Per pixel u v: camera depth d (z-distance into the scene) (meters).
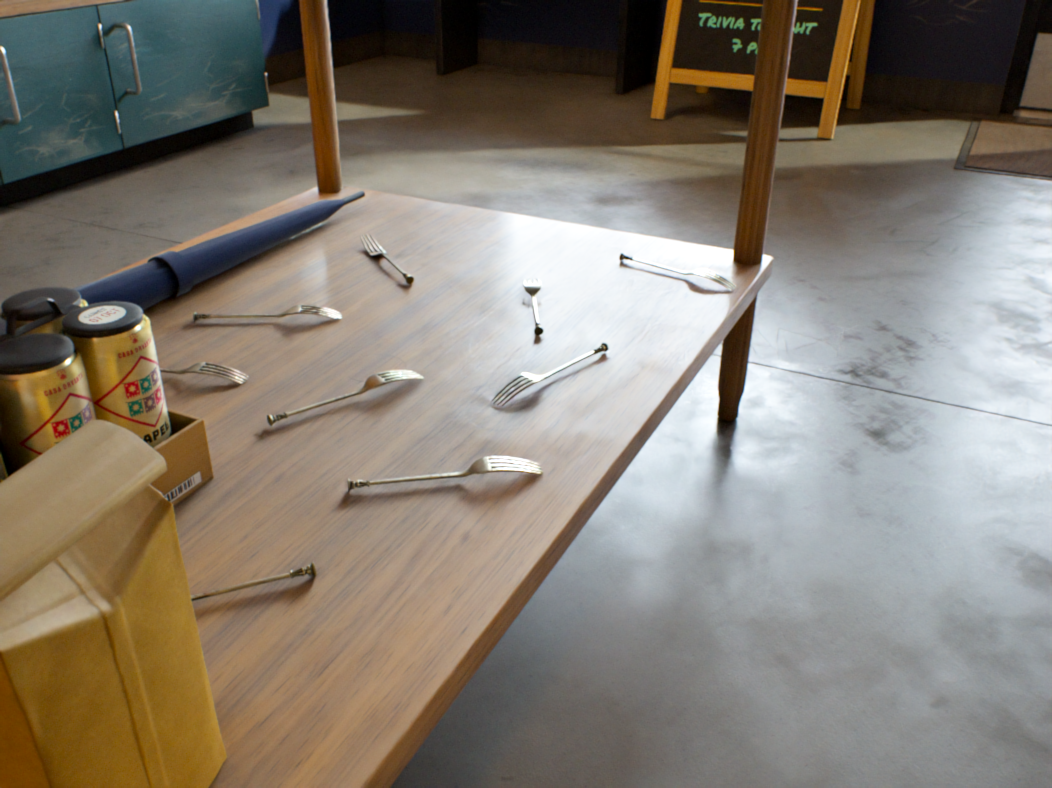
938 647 1.027
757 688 0.973
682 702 0.956
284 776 0.572
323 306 1.179
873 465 1.339
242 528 0.784
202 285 1.234
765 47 1.185
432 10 4.000
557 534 0.783
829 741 0.915
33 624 0.421
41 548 0.414
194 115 2.692
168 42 2.554
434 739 0.913
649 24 3.578
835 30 2.871
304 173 2.575
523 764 0.889
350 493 0.829
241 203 2.344
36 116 2.256
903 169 2.659
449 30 3.752
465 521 0.795
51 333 0.724
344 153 2.756
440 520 0.796
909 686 0.978
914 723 0.935
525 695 0.963
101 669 0.456
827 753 0.903
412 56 4.133
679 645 1.026
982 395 1.520
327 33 1.478
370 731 0.602
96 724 0.460
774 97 1.208
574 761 0.892
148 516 0.485
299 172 2.583
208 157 2.706
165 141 2.712
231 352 1.066
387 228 1.433
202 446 0.825
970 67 3.221
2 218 2.231
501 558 0.753
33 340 0.712
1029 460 1.354
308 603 0.706
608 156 2.752
